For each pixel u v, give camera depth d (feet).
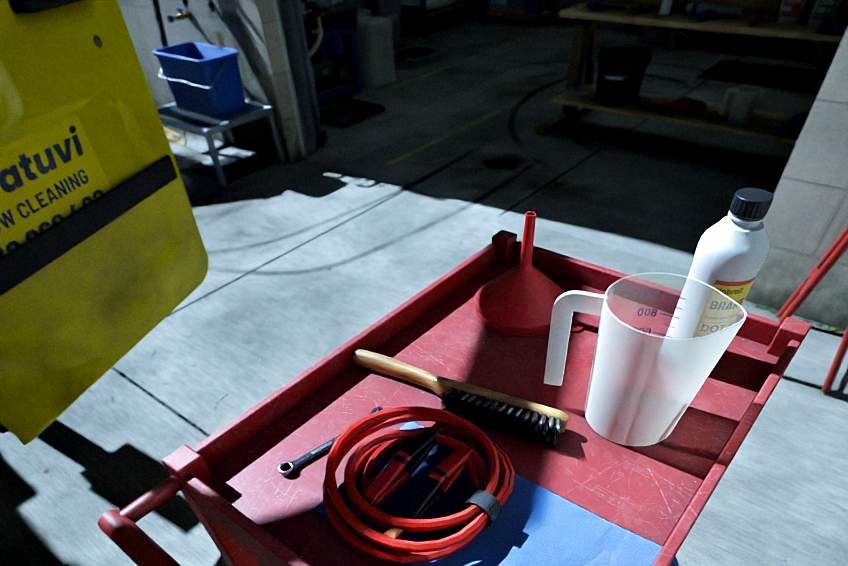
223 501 1.704
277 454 1.965
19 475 5.396
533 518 1.721
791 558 4.425
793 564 4.388
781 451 5.198
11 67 3.182
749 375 2.147
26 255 3.460
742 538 4.570
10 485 5.311
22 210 3.423
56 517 5.021
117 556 4.706
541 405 1.952
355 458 1.799
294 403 2.121
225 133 11.491
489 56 15.711
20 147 3.337
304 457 1.927
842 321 6.376
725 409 2.025
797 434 5.337
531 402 1.965
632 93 10.183
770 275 6.558
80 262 3.899
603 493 1.785
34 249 3.502
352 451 1.959
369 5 15.979
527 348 2.323
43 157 3.483
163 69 9.753
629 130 11.226
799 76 13.115
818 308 6.451
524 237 2.257
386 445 1.910
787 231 6.168
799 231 6.095
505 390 2.147
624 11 9.411
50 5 3.235
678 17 8.915
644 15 9.127
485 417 1.979
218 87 9.377
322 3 12.062
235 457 1.963
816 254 6.128
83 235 3.816
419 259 7.968
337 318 7.026
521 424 1.935
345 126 12.025
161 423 5.822
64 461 5.501
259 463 1.938
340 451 1.856
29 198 3.450
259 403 2.009
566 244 8.087
